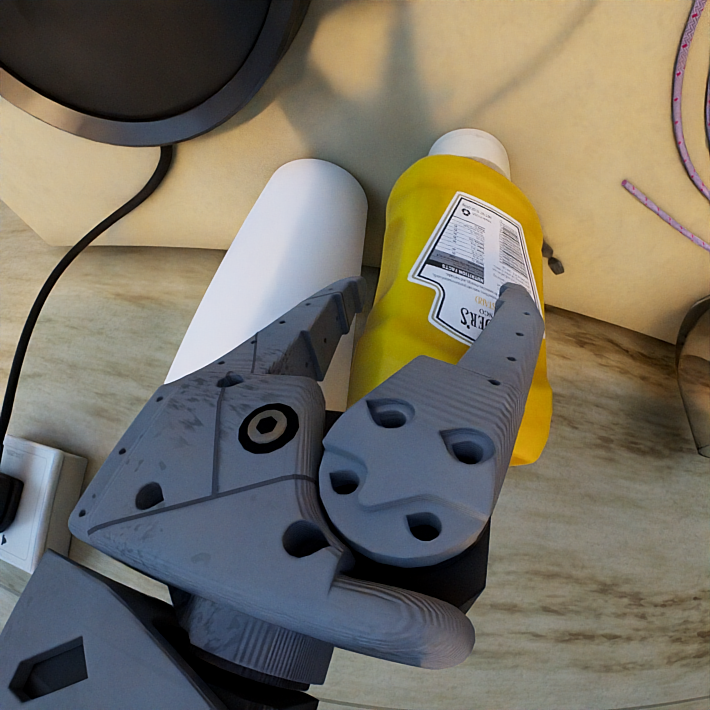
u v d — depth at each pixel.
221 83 0.108
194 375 0.054
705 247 0.140
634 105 0.094
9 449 0.183
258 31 0.087
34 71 0.088
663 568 0.209
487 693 0.190
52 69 0.090
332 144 0.148
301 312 0.088
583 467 0.226
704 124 0.087
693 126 0.090
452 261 0.105
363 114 0.130
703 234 0.136
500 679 0.192
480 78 0.104
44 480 0.180
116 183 0.179
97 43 0.083
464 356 0.066
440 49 0.096
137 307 0.246
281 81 0.117
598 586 0.207
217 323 0.123
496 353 0.066
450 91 0.112
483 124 0.124
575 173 0.134
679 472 0.226
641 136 0.104
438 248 0.105
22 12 0.063
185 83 0.106
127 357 0.236
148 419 0.058
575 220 0.161
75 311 0.245
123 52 0.089
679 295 0.186
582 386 0.240
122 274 0.254
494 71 0.100
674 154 0.105
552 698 0.188
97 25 0.076
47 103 0.104
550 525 0.216
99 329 0.241
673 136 0.098
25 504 0.175
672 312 0.204
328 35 0.096
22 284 0.252
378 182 0.168
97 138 0.124
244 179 0.176
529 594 0.205
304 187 0.148
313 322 0.084
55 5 0.065
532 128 0.119
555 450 0.228
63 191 0.182
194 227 0.221
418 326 0.098
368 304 0.249
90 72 0.095
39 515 0.175
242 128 0.142
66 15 0.070
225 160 0.163
